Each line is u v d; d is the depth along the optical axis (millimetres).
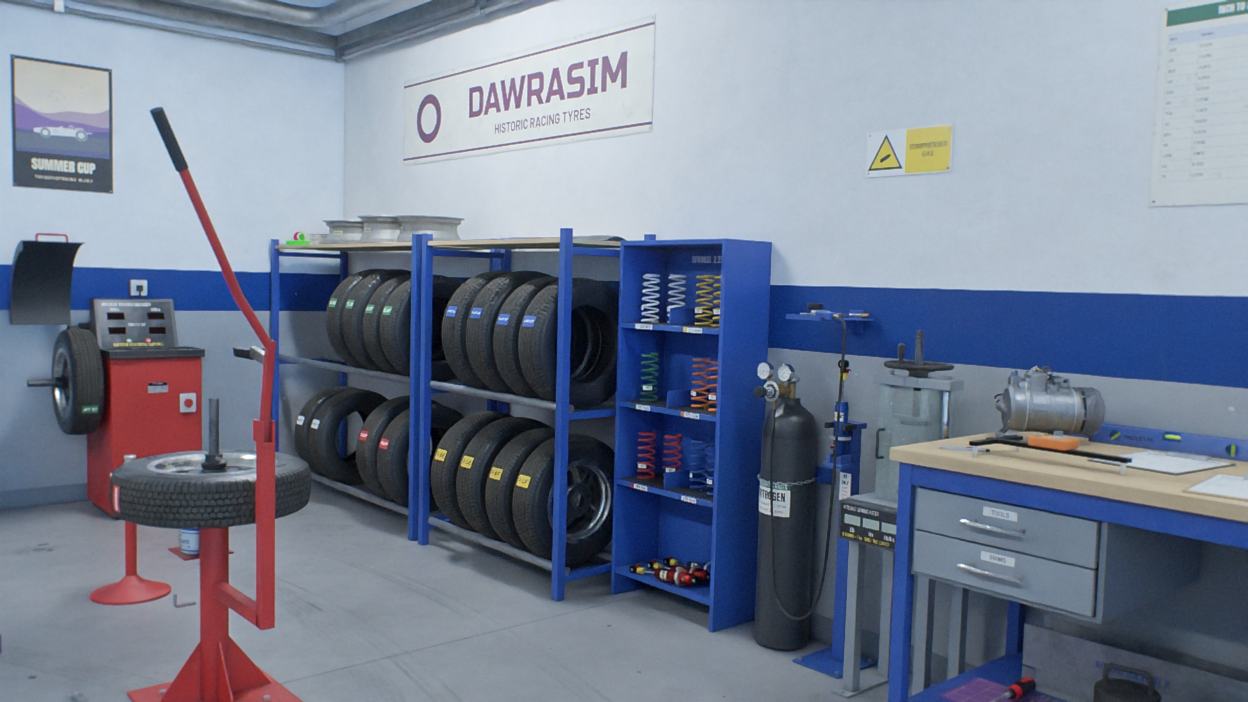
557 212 4937
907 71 3448
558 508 4152
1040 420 2823
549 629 3844
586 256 4778
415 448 5050
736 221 4056
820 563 3787
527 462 4276
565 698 3209
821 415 3764
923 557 2678
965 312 3311
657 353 4228
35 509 5524
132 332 5623
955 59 3312
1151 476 2387
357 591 4242
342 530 5256
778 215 3892
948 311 3357
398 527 5353
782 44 3854
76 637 3620
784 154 3861
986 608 3284
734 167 4056
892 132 3496
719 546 3848
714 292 4145
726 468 3841
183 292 6043
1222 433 2746
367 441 5234
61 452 5673
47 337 5585
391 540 5083
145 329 5672
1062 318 3068
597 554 4495
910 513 2707
